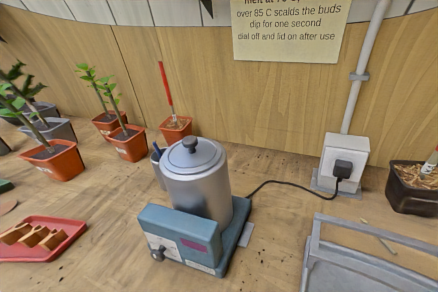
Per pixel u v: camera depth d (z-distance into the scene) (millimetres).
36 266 506
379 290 416
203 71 693
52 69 934
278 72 613
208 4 557
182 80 740
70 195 651
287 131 707
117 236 533
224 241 468
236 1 548
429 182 489
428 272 446
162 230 409
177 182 384
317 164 682
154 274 458
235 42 603
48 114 908
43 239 546
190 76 720
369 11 482
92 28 753
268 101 672
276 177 650
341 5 485
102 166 745
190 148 408
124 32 717
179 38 660
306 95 621
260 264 459
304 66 581
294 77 605
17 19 846
